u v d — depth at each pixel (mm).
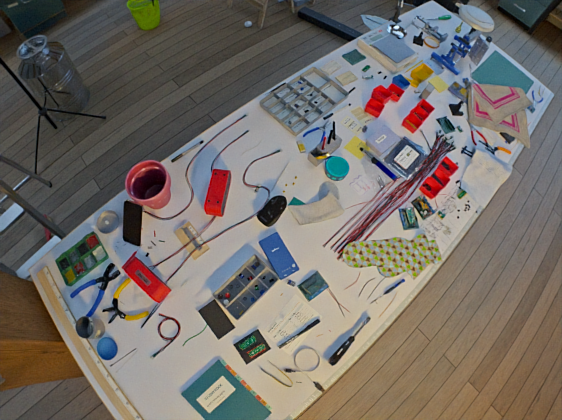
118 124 2060
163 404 801
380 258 997
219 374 838
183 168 1098
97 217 1013
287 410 816
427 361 1554
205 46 2384
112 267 936
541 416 1415
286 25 2523
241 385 829
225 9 2598
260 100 1196
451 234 1045
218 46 2387
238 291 944
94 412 1360
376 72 1326
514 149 1213
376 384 1505
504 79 1390
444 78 1347
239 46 2392
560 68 2660
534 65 2622
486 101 1294
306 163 1126
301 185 1092
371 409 1452
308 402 827
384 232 1038
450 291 1710
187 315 909
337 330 912
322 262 991
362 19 2623
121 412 769
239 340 883
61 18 2580
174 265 966
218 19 2533
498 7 2969
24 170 1508
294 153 1140
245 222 1032
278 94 1243
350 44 1392
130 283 935
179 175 1087
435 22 1534
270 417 806
